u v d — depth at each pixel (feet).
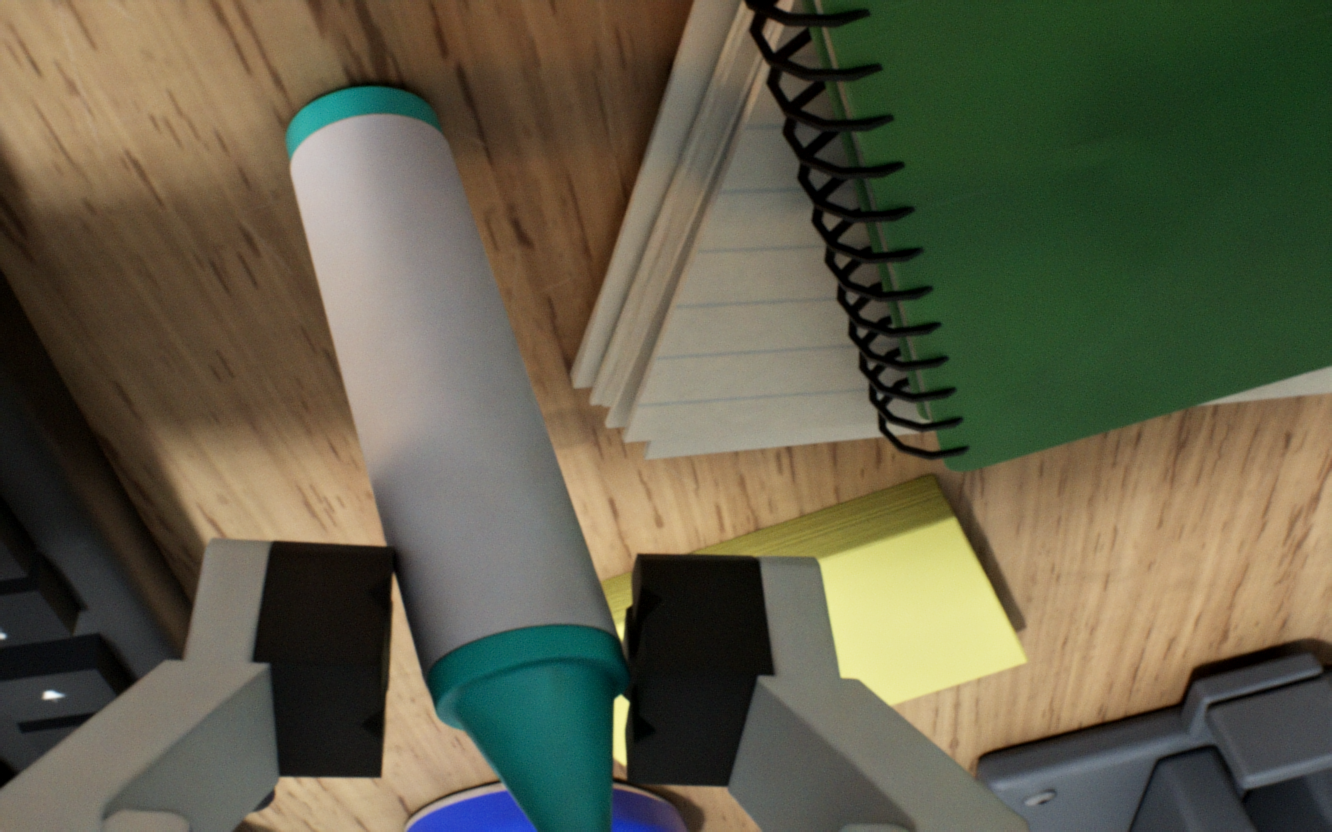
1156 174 0.634
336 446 0.811
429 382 0.530
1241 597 1.225
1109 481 1.020
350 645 0.466
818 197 0.620
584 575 0.500
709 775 0.505
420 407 0.525
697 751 0.496
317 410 0.783
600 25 0.620
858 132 0.578
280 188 0.655
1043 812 1.433
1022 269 0.668
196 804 0.455
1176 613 1.222
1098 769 1.367
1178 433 0.988
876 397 0.758
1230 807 1.341
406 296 0.551
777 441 0.823
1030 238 0.651
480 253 0.581
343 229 0.575
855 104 0.565
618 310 0.751
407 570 0.503
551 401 0.819
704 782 0.508
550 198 0.696
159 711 0.439
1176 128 0.613
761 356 0.752
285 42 0.594
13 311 0.659
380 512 0.524
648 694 0.476
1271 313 0.738
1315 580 1.231
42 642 0.784
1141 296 0.703
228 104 0.612
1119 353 0.738
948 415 0.750
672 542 0.963
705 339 0.731
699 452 0.815
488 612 0.480
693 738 0.491
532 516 0.503
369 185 0.581
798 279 0.709
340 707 0.475
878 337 0.759
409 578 0.501
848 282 0.664
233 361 0.739
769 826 0.495
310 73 0.609
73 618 0.754
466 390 0.528
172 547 0.854
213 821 0.469
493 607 0.481
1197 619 1.241
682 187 0.677
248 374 0.749
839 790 0.455
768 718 0.472
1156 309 0.714
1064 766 1.361
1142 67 0.580
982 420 0.760
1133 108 0.598
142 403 0.750
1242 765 1.262
